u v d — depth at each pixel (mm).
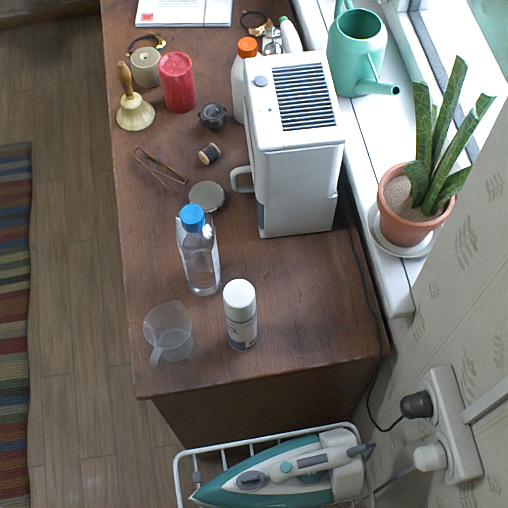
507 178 600
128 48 1435
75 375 1978
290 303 1142
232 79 1216
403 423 1146
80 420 1913
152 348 1112
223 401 1250
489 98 724
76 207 2255
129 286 1167
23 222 2225
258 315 1133
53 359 2004
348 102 1141
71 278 2130
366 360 1108
